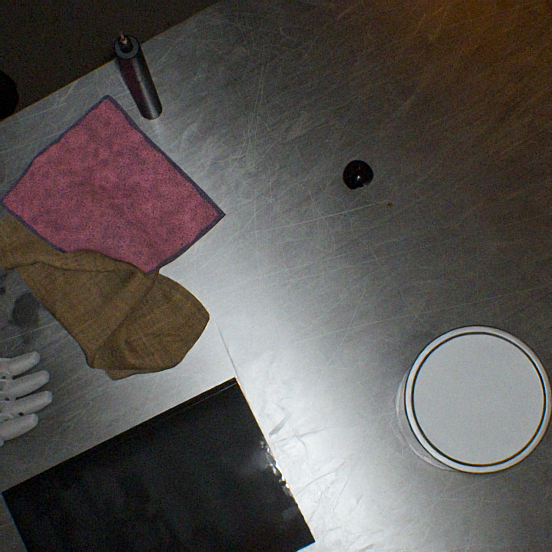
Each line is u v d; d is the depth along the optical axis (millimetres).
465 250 1052
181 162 1065
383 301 1046
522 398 920
